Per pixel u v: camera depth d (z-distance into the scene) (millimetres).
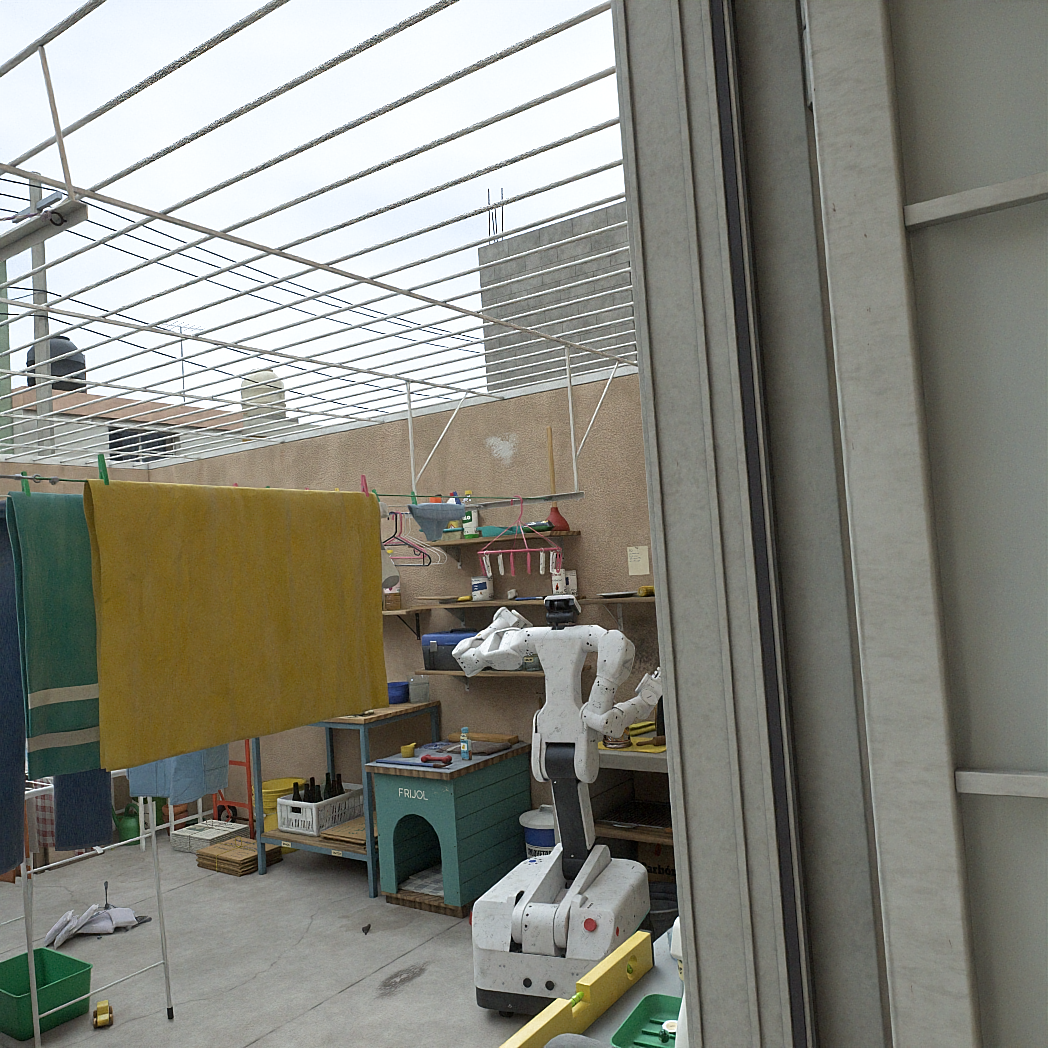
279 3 1347
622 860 3463
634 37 648
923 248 535
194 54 1462
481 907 3136
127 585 2011
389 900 4218
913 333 517
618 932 2978
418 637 4887
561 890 3380
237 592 2264
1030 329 506
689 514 623
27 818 3219
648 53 642
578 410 4324
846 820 577
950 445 526
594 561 4272
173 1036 3102
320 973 3520
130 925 4126
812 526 589
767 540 592
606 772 3951
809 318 591
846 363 534
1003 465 512
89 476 5954
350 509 2616
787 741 585
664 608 631
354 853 4371
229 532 2260
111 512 1999
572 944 2964
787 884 583
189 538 2163
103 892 4651
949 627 526
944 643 518
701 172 619
